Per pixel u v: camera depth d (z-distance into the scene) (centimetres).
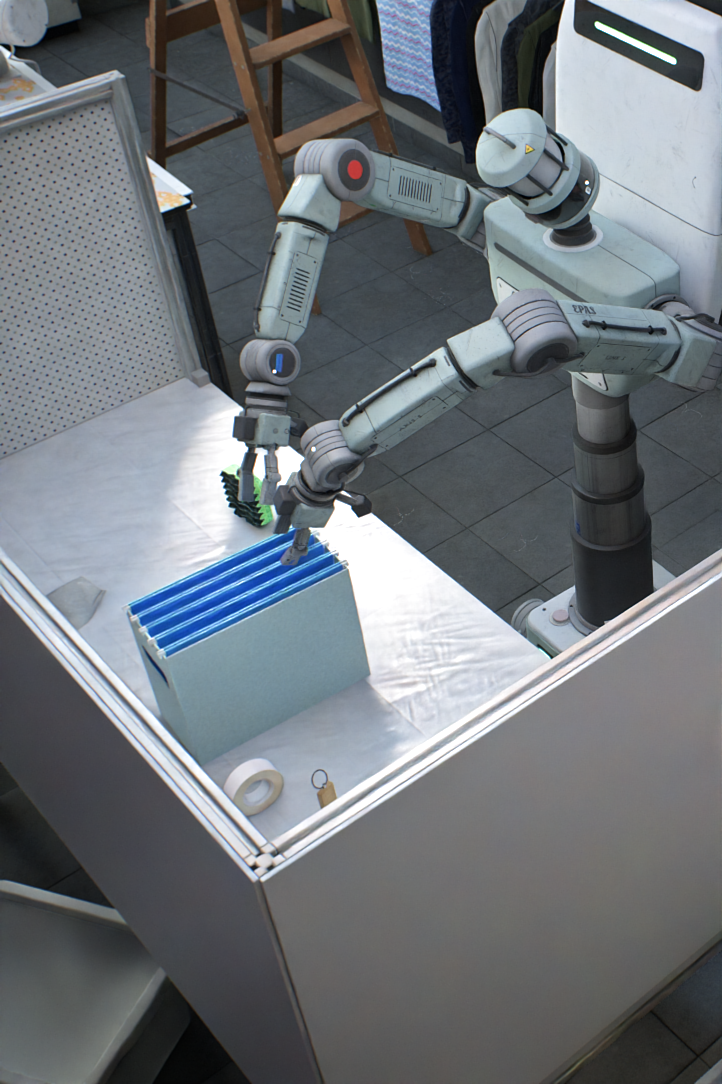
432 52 436.4
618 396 263.3
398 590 275.0
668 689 179.8
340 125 467.5
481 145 240.5
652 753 183.8
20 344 297.0
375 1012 167.1
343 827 149.1
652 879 198.0
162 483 299.1
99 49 635.6
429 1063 179.7
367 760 244.2
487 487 410.6
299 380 449.6
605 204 268.6
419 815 156.8
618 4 247.8
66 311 300.8
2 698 211.2
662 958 210.2
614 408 278.7
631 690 174.3
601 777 178.1
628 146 257.8
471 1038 183.9
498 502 405.6
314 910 151.6
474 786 161.2
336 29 459.3
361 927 158.4
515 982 185.3
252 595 238.8
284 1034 167.8
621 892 193.8
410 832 157.0
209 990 192.4
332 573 243.3
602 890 190.1
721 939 225.5
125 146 292.8
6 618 179.5
